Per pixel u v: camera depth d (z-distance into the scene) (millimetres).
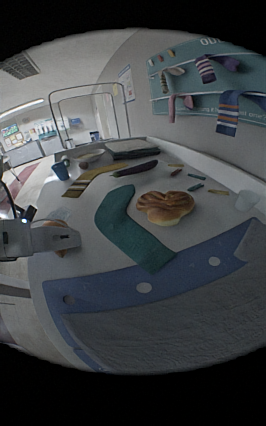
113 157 725
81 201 439
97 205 416
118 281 216
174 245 283
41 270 233
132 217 364
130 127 1348
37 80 723
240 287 161
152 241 293
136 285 207
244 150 387
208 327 98
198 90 340
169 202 335
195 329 101
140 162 667
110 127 2251
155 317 141
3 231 123
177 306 157
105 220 353
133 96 867
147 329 116
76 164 742
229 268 209
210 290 175
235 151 430
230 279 184
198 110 439
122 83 852
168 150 738
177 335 95
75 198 456
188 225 325
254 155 357
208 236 291
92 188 499
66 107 3102
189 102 415
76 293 189
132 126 1282
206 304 149
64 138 4079
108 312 154
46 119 3003
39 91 1271
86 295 187
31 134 3398
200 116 474
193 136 607
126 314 150
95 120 3909
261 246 227
